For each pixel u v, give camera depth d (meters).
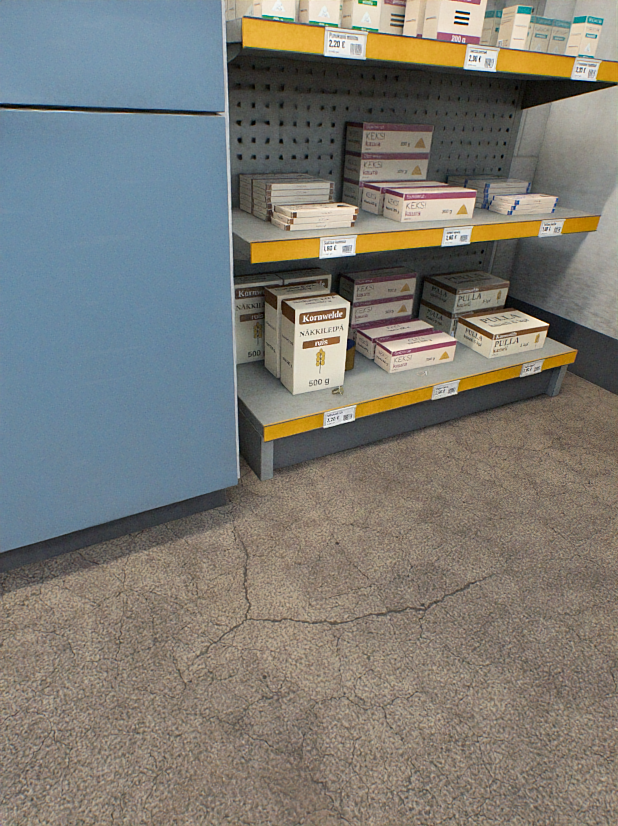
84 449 0.793
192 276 0.747
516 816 0.627
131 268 0.702
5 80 0.552
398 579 0.930
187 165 0.676
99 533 0.960
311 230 1.031
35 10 0.538
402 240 1.075
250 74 1.091
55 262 0.655
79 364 0.729
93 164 0.625
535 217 1.270
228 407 0.883
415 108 1.305
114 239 0.675
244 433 1.175
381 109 1.307
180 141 0.659
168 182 0.674
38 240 0.635
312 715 0.719
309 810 0.623
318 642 0.815
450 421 1.403
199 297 0.767
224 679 0.757
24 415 0.726
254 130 1.147
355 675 0.772
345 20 0.932
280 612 0.859
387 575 0.937
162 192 0.676
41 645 0.789
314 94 1.172
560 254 1.636
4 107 0.578
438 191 1.150
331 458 1.233
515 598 0.906
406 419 1.313
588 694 0.763
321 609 0.868
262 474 1.138
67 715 0.704
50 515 0.817
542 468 1.238
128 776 0.645
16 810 0.609
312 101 1.177
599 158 1.469
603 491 1.174
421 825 0.615
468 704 0.742
